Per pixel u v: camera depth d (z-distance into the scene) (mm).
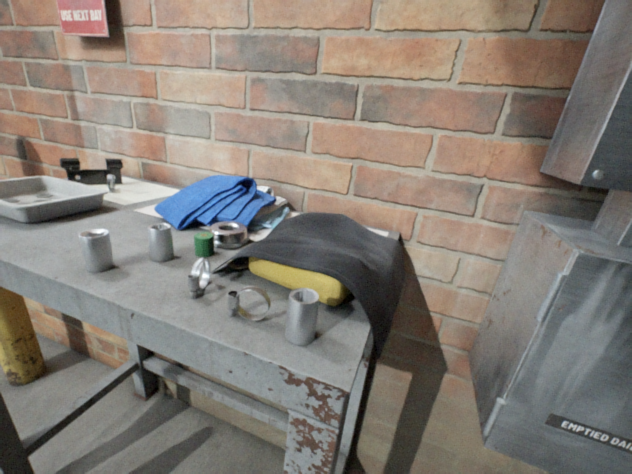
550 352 390
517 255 519
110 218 533
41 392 1118
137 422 1050
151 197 678
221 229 492
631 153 347
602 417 394
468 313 634
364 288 339
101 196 562
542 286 406
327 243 424
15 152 1002
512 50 471
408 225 618
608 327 357
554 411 414
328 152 627
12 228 453
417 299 665
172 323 292
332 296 333
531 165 511
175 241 470
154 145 784
